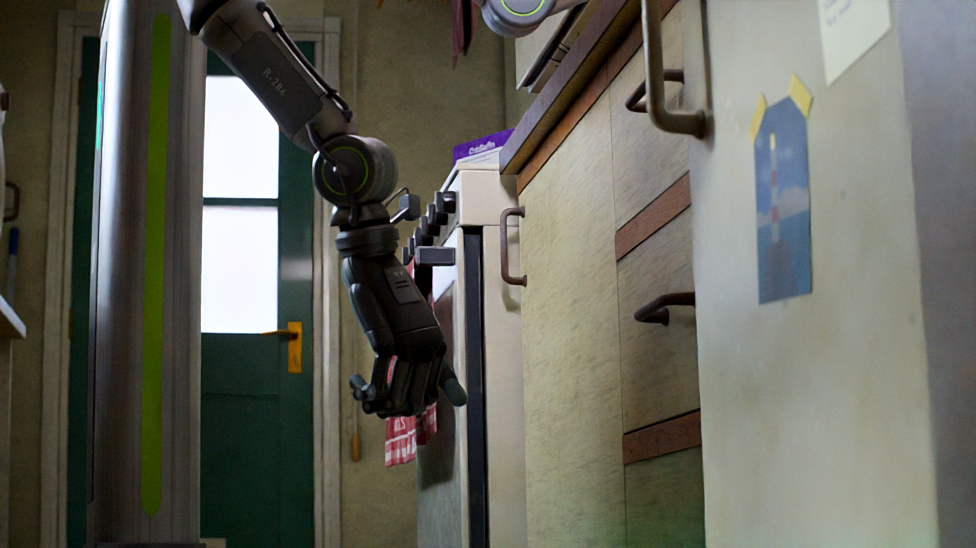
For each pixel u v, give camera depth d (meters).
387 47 5.154
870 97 0.889
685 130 1.203
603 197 1.868
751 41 1.095
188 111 1.693
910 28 0.655
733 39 1.135
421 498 2.777
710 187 1.187
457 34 4.564
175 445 1.613
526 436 2.313
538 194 2.251
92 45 4.959
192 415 1.635
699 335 1.209
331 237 4.970
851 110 0.916
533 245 2.282
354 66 5.073
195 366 1.650
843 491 0.919
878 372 0.873
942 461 0.620
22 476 4.637
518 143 2.256
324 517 4.788
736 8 1.128
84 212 4.844
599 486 1.865
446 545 2.466
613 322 1.812
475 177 2.423
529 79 2.992
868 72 0.891
